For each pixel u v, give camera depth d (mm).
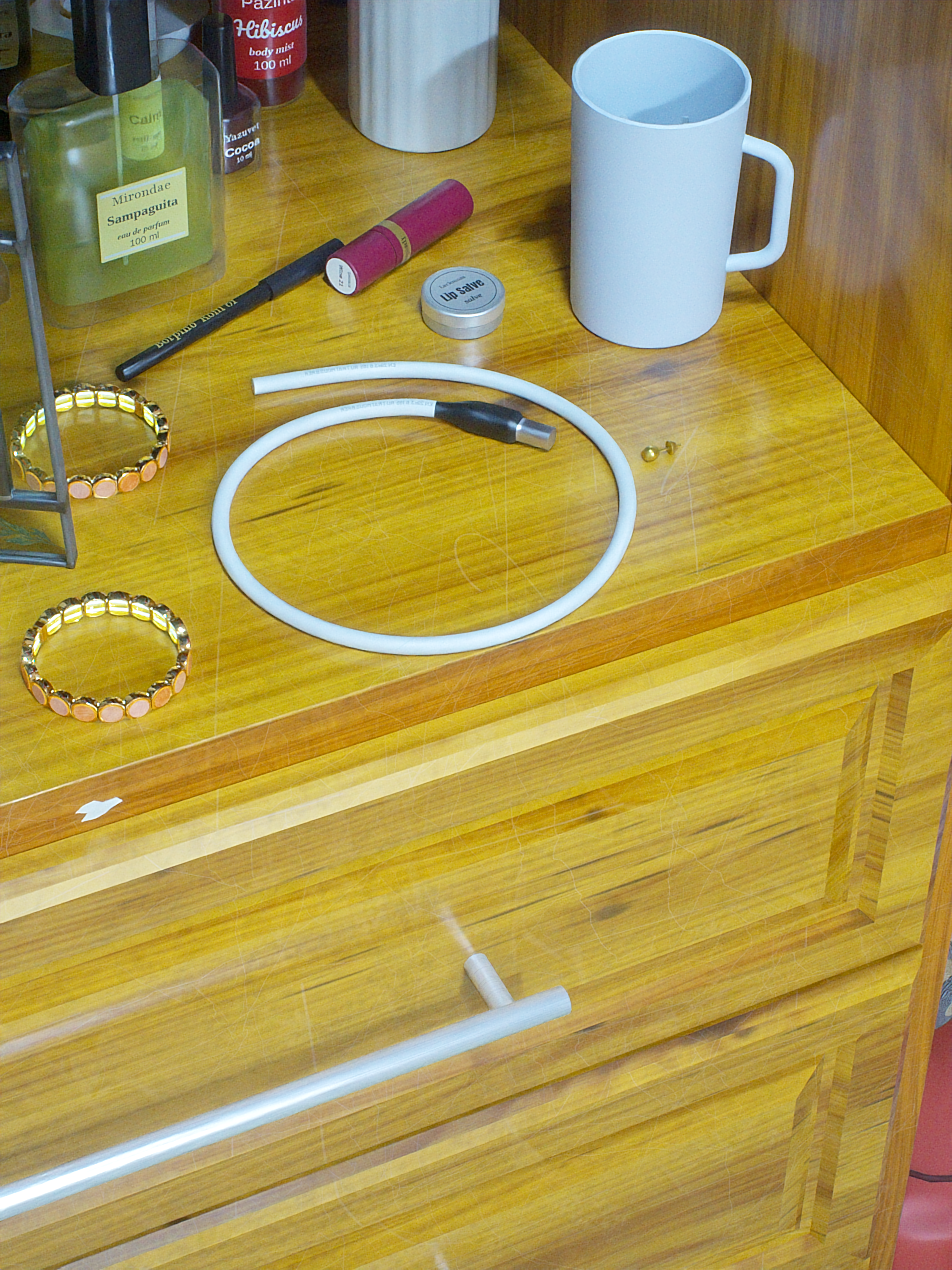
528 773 1215
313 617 1195
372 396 1304
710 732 1249
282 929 1209
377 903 1225
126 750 1150
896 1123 1538
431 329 1336
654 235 1288
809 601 1256
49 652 1187
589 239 1306
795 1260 1535
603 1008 1340
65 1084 1209
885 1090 1474
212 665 1184
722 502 1259
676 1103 1403
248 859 1174
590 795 1248
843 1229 1537
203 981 1207
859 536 1248
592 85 1303
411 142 1428
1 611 1203
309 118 1453
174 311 1344
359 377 1308
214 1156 1281
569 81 1478
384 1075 1231
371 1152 1339
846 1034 1429
